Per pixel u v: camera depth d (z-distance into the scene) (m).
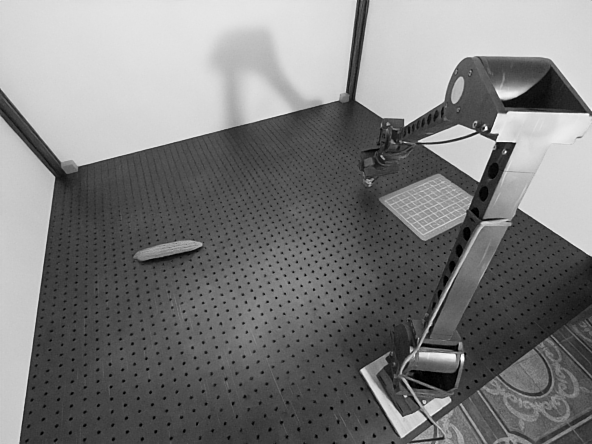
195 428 0.519
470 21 0.824
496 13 0.759
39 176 0.935
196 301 0.693
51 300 0.701
